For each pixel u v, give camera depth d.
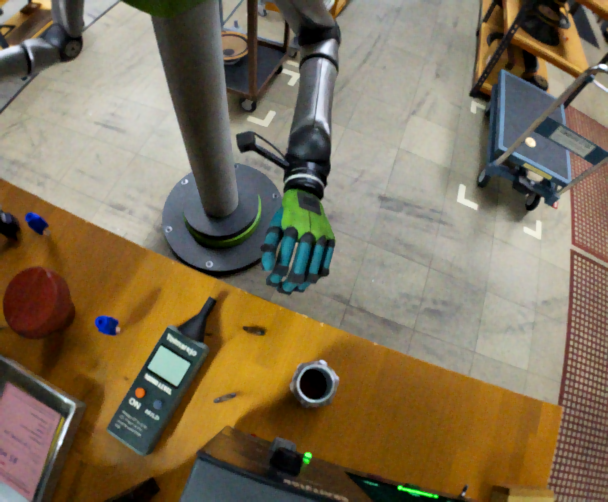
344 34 2.183
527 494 0.383
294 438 0.432
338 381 0.422
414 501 0.298
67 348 0.436
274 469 0.267
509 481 0.428
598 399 1.381
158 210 1.512
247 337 0.478
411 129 1.884
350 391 0.465
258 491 0.226
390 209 1.653
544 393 1.373
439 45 2.286
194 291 0.494
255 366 0.464
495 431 0.458
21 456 0.356
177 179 1.585
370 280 1.499
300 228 0.426
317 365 0.416
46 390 0.407
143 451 0.375
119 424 0.383
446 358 1.398
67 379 0.419
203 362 0.457
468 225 1.675
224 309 0.490
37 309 0.371
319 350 0.483
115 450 0.393
